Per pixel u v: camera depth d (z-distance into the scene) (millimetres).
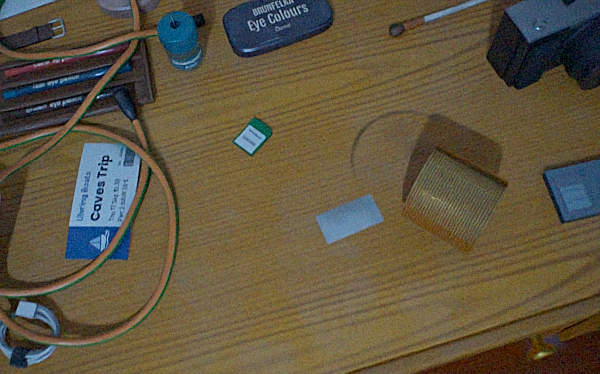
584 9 509
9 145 556
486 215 451
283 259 512
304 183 538
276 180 540
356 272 505
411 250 510
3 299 509
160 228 528
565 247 505
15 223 536
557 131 547
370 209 523
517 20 507
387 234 516
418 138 550
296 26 588
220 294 503
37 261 521
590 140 542
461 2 607
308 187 536
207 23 610
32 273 517
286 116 565
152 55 599
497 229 514
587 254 502
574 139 543
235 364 480
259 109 569
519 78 544
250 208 531
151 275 512
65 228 532
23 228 533
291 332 488
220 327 492
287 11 595
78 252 521
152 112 573
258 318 494
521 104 559
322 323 490
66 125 555
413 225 519
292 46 595
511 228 513
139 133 555
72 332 496
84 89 576
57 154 561
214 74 587
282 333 488
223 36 603
